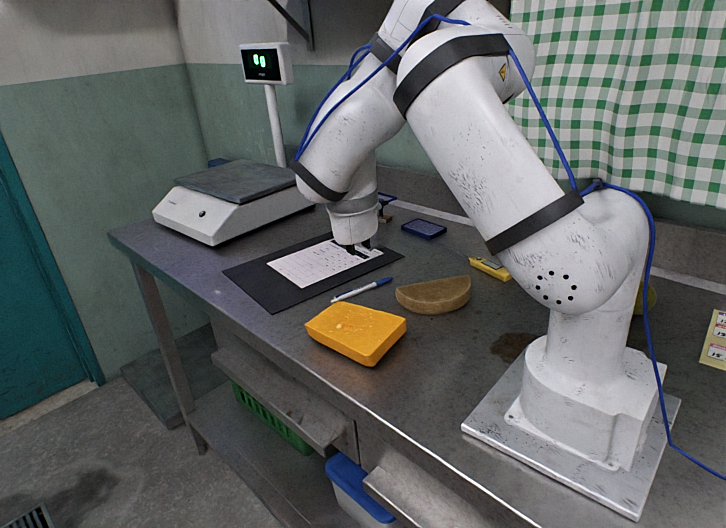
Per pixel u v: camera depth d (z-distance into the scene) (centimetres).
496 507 50.4
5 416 186.3
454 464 54.0
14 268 174.4
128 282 197.3
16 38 150.1
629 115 63.7
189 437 172.3
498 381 63.8
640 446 49.8
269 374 89.6
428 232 109.1
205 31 169.9
